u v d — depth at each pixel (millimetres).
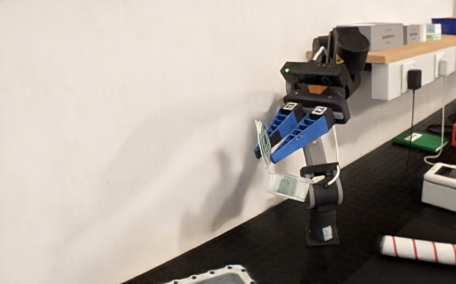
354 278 782
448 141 1469
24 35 640
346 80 589
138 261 896
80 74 728
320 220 913
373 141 1523
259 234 1006
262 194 1136
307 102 642
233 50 966
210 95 946
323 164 926
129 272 884
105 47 751
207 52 916
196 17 877
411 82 1021
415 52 1067
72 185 758
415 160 1343
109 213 825
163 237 932
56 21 674
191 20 870
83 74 732
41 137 699
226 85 973
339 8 1223
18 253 698
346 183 1236
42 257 735
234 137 1022
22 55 645
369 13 1350
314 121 590
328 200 897
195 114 928
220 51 941
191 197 966
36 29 653
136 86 814
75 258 786
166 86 862
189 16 864
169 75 861
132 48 790
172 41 849
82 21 708
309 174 936
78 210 775
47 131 705
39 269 733
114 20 751
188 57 885
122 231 854
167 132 886
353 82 660
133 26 781
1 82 629
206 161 976
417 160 1341
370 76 1421
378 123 1526
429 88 1854
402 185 1171
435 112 1893
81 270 800
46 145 708
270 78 1069
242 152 1051
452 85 2117
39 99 683
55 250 753
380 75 992
